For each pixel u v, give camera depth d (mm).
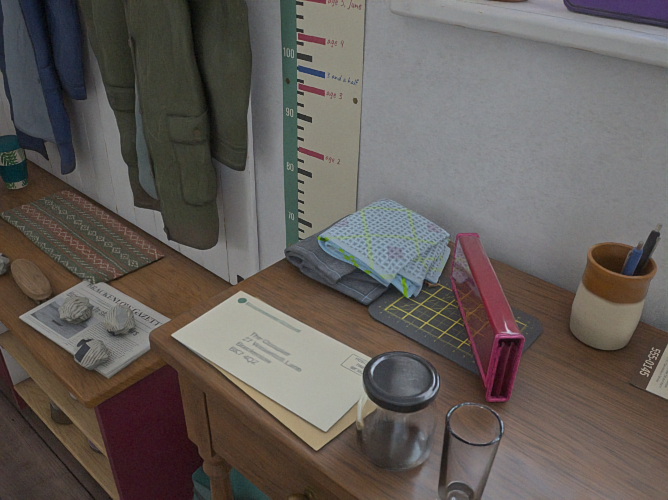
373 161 942
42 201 1651
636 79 639
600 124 685
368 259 744
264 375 623
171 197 1181
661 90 627
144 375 1128
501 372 583
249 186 1161
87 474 1452
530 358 659
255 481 693
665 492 512
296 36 946
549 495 510
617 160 688
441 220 897
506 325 570
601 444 558
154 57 1054
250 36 1018
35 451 1505
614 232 723
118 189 1547
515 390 617
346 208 1021
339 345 664
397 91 859
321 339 673
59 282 1345
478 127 794
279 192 1129
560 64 689
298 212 1112
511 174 788
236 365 634
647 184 675
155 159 1168
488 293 613
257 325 691
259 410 588
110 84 1193
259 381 615
